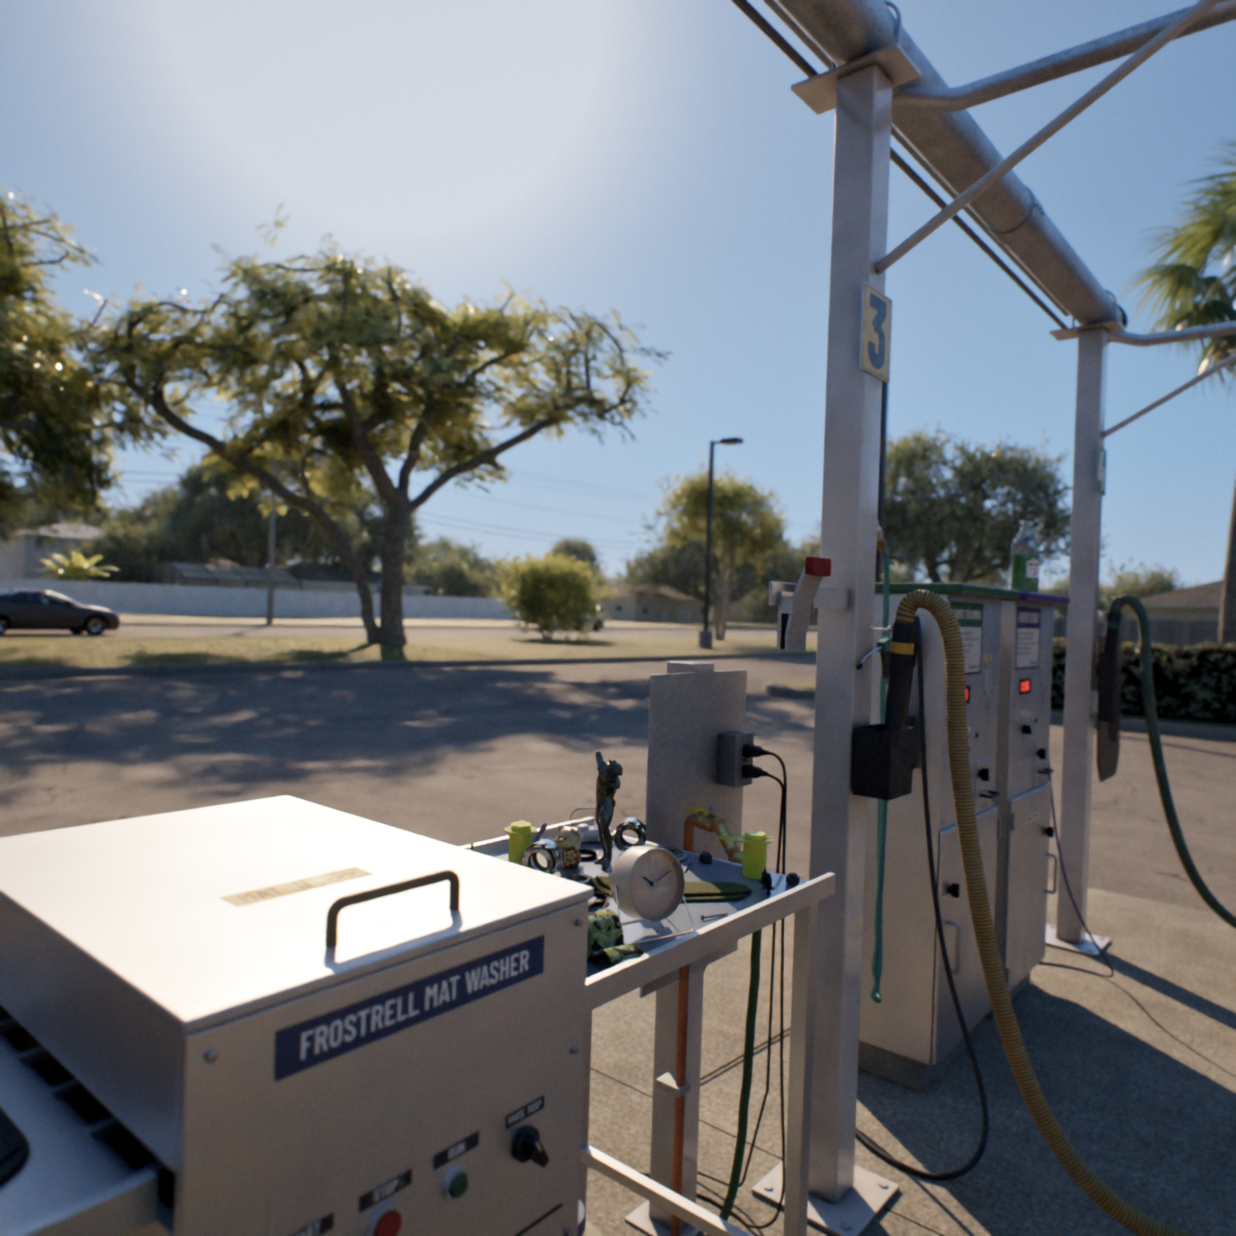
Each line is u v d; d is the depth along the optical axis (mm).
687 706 1944
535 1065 929
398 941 810
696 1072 2024
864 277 2065
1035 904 3307
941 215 1993
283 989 705
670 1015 1999
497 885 982
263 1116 698
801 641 1867
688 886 1468
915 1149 2333
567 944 961
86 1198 647
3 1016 1106
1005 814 3059
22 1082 839
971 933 2770
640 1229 1995
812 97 2203
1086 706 3833
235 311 20493
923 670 2601
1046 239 3084
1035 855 3287
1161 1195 2177
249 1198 691
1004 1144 2369
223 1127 674
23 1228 615
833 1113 2087
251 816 1257
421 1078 816
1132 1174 2257
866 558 2098
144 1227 691
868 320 2059
